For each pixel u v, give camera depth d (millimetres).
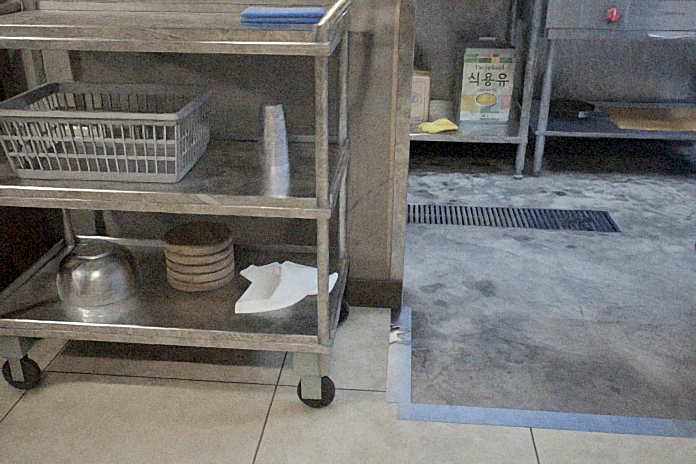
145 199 1360
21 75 1820
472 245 2410
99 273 1599
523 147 2993
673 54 3434
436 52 3535
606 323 1933
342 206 1790
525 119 2941
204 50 1227
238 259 1847
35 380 1619
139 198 1360
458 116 3180
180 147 1441
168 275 1706
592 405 1597
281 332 1511
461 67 3107
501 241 2443
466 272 2218
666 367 1738
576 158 3350
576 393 1638
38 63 1707
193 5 1636
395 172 1837
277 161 1575
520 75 3544
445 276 2192
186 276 1652
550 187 2965
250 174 1522
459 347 1817
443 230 2530
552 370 1724
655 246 2412
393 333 1874
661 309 2007
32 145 1556
